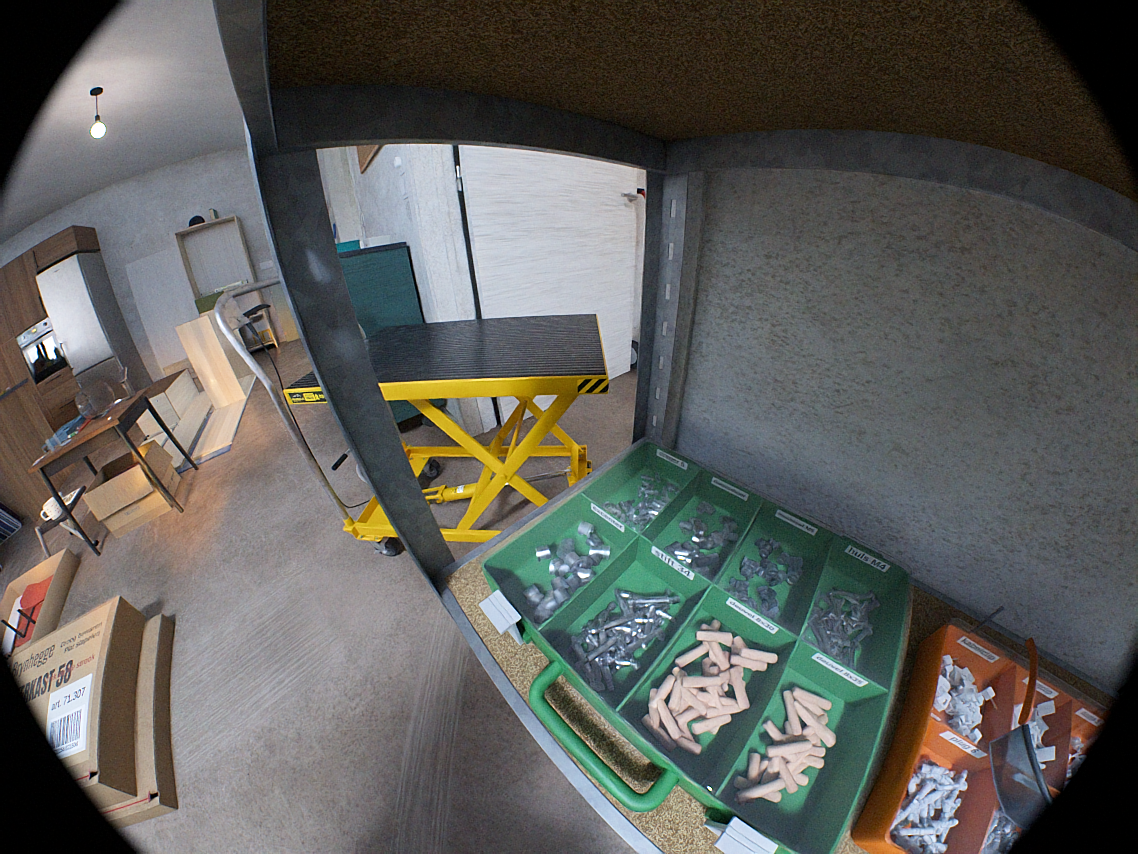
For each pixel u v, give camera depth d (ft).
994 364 0.573
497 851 1.102
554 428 3.592
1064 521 0.436
